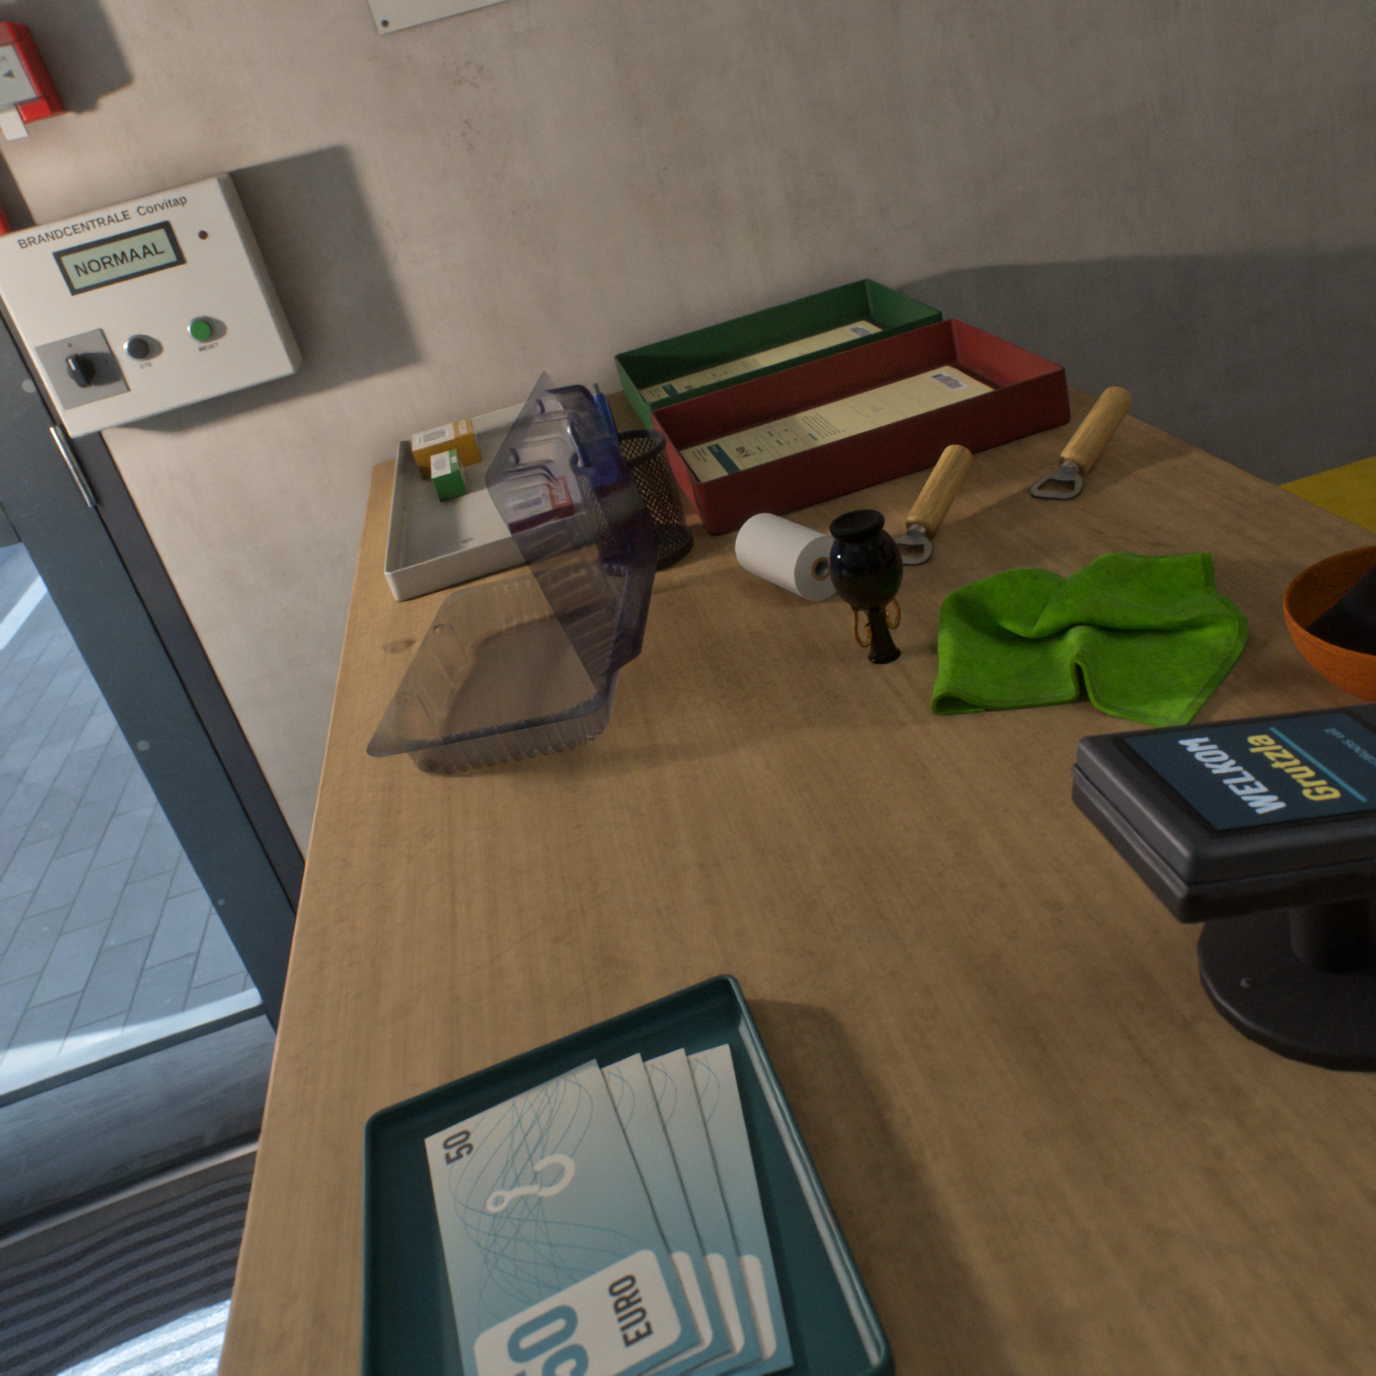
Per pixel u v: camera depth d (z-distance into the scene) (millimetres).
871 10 1441
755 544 900
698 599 931
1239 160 1603
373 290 1441
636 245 1484
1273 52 1559
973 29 1473
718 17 1409
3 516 1450
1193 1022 478
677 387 1461
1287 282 1682
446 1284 453
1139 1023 484
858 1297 406
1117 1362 376
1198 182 1602
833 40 1444
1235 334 1695
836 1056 507
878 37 1454
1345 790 425
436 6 1343
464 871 690
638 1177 470
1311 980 468
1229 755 447
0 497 1441
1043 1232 417
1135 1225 411
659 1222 451
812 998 539
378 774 813
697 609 916
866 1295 398
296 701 1609
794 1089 497
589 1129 497
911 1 1446
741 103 1449
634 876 647
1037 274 1603
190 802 1630
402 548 1190
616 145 1437
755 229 1506
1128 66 1528
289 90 1347
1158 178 1589
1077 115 1537
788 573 863
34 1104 1749
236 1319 467
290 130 1362
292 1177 522
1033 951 531
